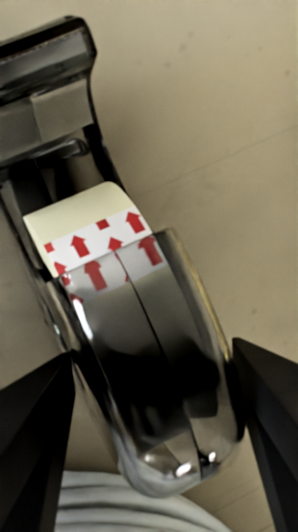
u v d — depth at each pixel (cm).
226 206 21.6
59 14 18.5
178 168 20.8
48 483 14.6
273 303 23.2
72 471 22.2
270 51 20.5
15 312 20.6
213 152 20.9
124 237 15.0
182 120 20.4
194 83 20.1
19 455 12.9
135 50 19.4
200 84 20.2
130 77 19.5
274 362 15.0
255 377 14.7
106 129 19.8
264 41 20.4
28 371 21.3
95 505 20.6
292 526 13.5
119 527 19.8
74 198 16.3
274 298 23.1
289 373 14.3
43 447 14.4
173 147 20.5
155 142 20.3
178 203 21.1
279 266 22.8
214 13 19.7
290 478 14.2
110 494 20.9
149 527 20.3
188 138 20.6
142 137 20.2
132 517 20.4
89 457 22.8
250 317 23.1
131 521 20.4
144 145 20.2
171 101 20.1
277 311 23.3
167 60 19.7
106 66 19.3
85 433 22.5
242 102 20.8
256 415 15.0
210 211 21.5
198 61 20.0
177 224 21.3
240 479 25.0
